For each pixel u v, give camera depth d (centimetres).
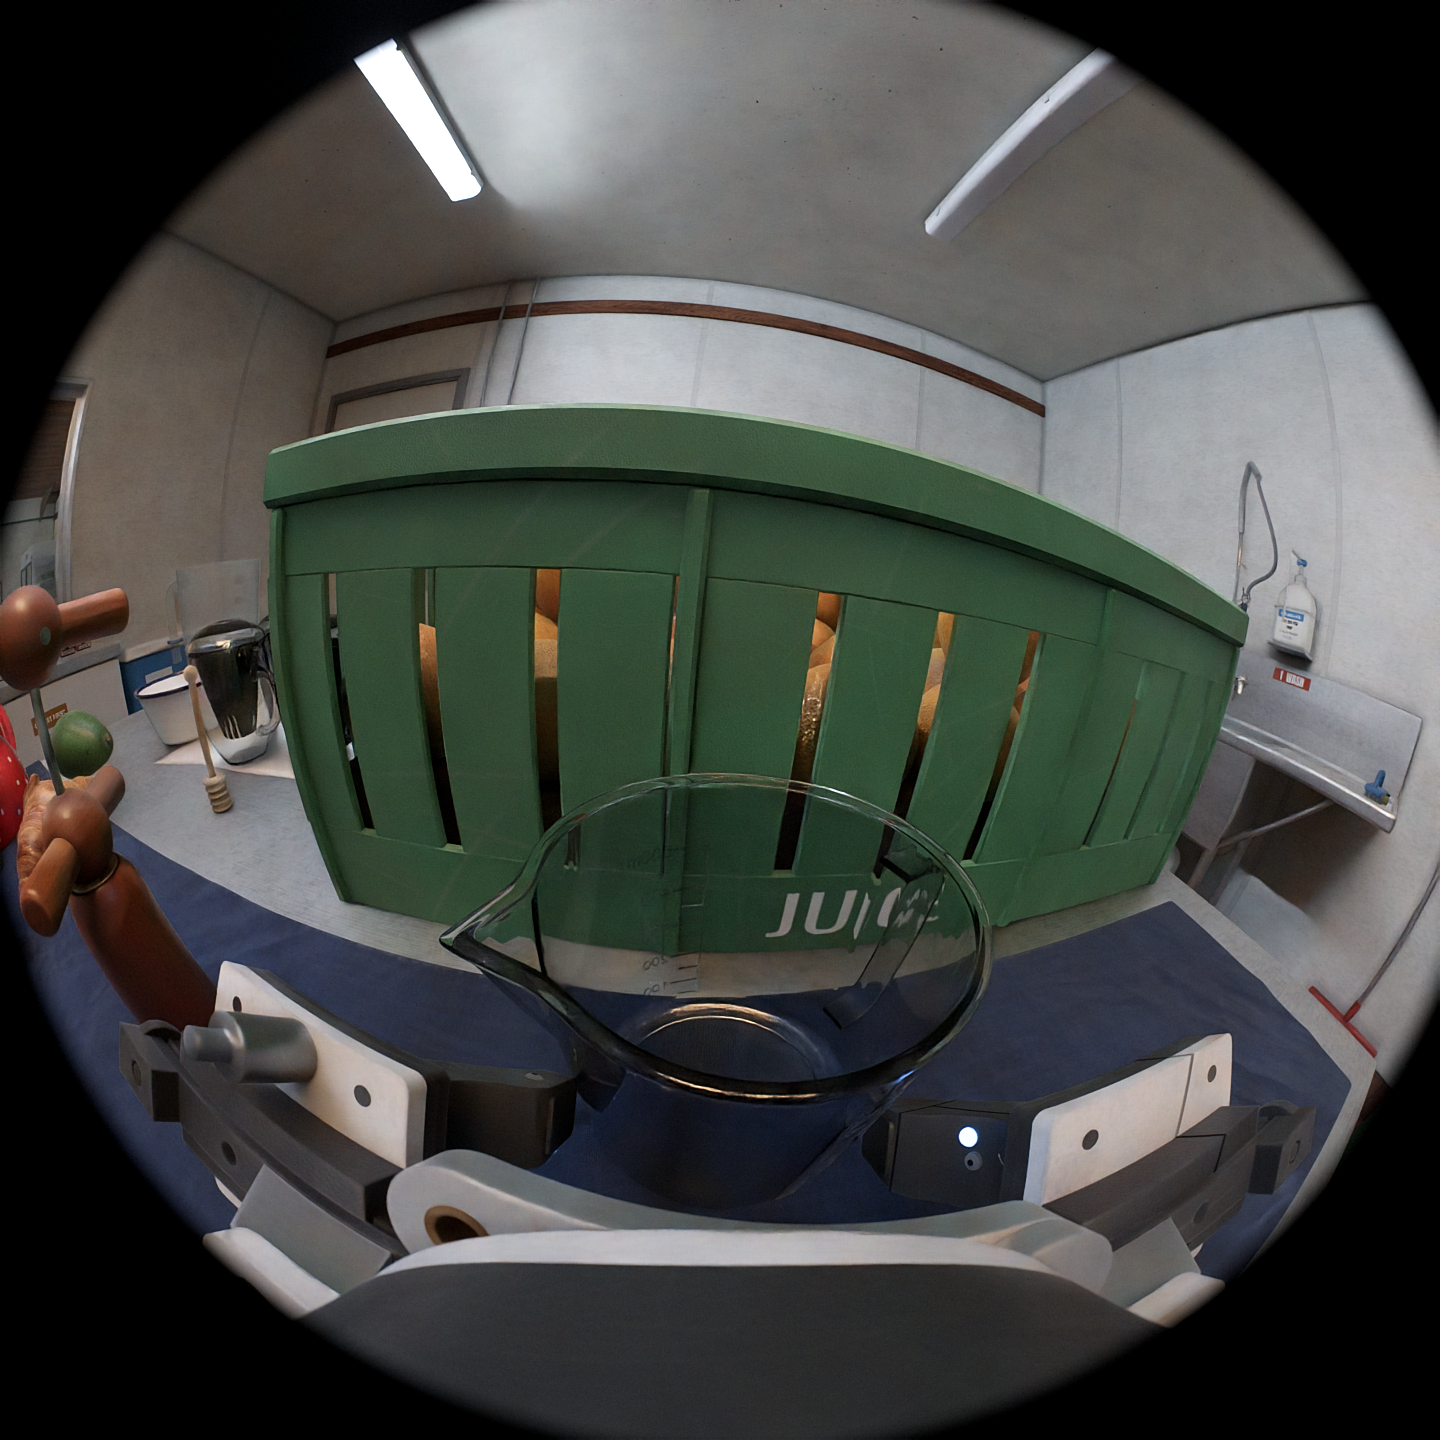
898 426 199.8
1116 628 16.0
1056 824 19.2
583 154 66.6
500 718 14.3
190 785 18.1
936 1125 5.9
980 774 17.4
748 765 15.9
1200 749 19.9
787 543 13.6
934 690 21.6
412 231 82.9
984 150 47.0
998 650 15.7
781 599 14.2
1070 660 16.2
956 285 131.5
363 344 140.5
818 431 12.2
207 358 56.5
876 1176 8.6
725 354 179.7
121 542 49.4
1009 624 15.4
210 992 5.5
